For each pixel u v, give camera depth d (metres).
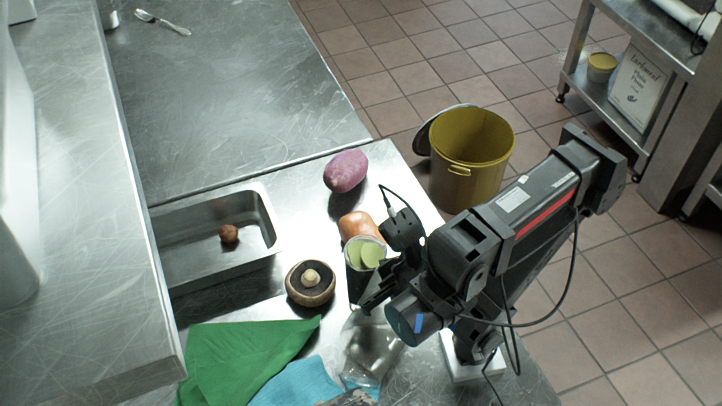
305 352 1.025
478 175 2.149
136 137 1.368
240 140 1.360
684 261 2.193
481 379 0.992
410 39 3.088
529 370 1.002
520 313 2.060
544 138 2.609
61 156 0.497
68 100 0.543
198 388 0.950
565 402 1.861
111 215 0.457
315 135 1.368
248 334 1.046
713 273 2.160
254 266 1.110
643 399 1.866
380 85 2.850
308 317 1.068
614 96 2.477
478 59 2.973
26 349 0.386
